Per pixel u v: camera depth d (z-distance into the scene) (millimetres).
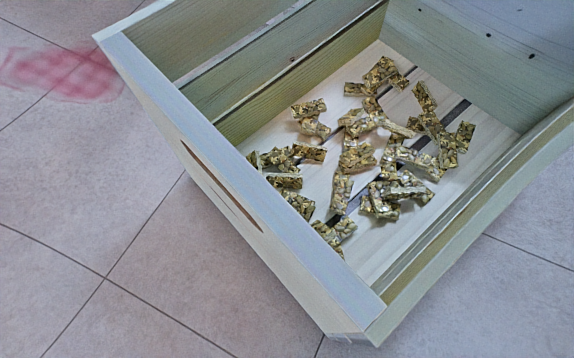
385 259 464
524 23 446
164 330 441
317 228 458
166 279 468
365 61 618
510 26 458
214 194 387
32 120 587
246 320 444
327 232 433
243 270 471
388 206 472
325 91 591
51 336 445
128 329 443
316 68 554
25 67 636
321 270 198
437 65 575
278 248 241
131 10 699
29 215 514
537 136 342
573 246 477
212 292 459
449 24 514
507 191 217
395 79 578
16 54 648
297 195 497
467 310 443
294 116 533
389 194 462
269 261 390
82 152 559
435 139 523
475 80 539
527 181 220
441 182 512
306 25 457
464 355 423
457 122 556
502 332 433
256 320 443
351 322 193
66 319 452
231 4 347
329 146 543
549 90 473
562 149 229
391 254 467
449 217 336
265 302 452
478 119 558
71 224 506
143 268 476
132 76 265
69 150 561
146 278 470
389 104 576
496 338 430
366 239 477
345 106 576
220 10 342
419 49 582
